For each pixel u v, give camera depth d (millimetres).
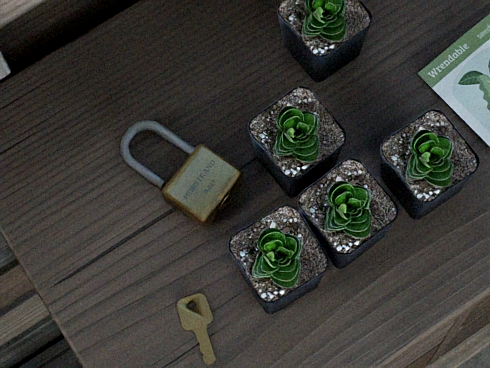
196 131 893
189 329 838
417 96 903
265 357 834
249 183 879
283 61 913
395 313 845
